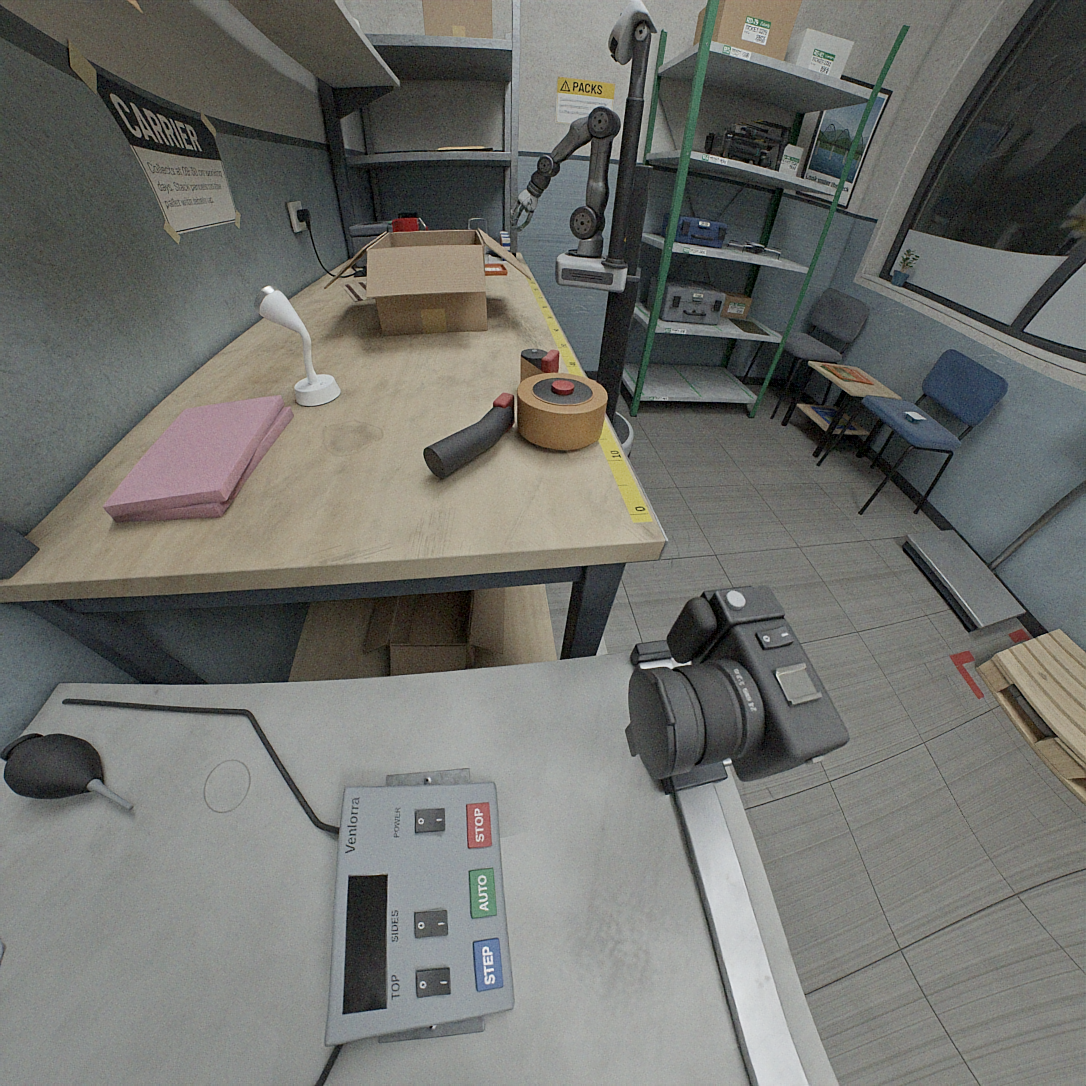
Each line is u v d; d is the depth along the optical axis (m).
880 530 1.742
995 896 0.715
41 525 0.322
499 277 1.137
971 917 0.689
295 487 0.386
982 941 0.661
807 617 1.358
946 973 0.627
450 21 0.991
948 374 1.553
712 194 1.876
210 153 0.568
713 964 0.235
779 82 1.228
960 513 1.663
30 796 0.237
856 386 1.903
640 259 2.122
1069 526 1.165
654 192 1.855
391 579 0.345
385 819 0.267
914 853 0.799
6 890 0.222
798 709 0.193
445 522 0.362
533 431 0.436
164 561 0.306
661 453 2.064
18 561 0.279
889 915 0.705
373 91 1.010
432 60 1.106
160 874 0.238
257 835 0.276
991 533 1.501
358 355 0.643
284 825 0.286
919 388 1.818
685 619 0.255
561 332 0.768
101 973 0.199
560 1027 0.206
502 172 1.710
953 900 0.713
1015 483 1.368
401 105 1.414
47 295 0.335
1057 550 1.210
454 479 0.407
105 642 0.371
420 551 0.335
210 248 0.614
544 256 2.051
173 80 0.482
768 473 2.007
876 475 2.101
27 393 0.319
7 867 0.229
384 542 0.340
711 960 0.237
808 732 0.184
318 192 1.079
